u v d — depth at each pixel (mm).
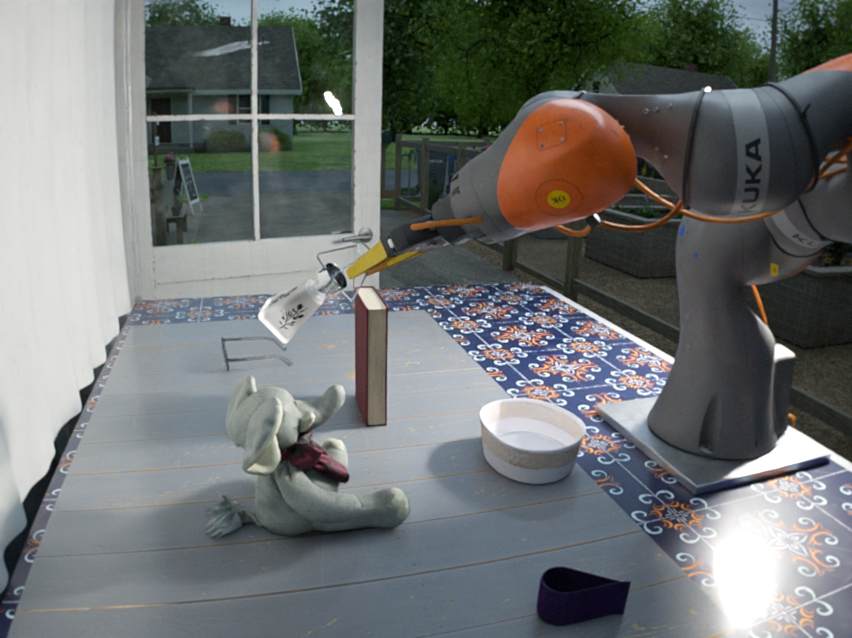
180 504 891
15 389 865
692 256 1004
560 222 696
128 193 1783
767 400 1032
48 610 650
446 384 1358
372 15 2348
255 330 1659
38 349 973
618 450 1093
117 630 638
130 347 1502
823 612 675
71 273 1205
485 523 882
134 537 805
